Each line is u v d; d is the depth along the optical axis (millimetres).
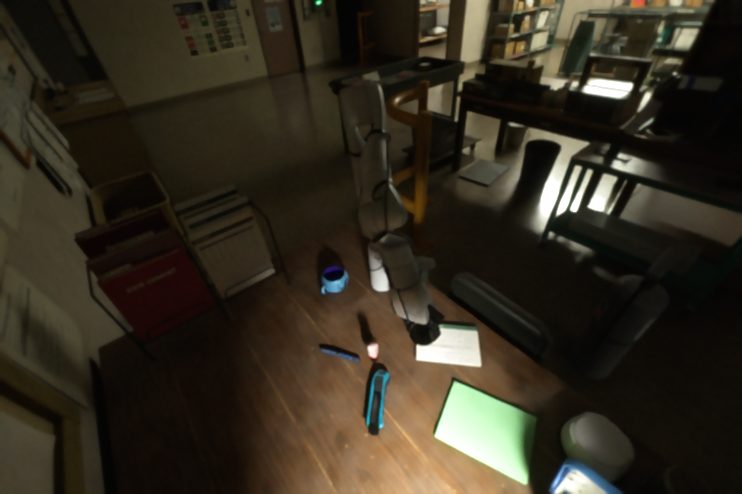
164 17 5922
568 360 1814
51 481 649
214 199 1145
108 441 969
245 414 942
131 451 887
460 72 3832
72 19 4465
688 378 1693
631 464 785
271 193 3481
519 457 804
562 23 8179
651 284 1351
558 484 676
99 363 1191
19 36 3817
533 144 3197
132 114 6148
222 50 6721
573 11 7898
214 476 828
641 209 2515
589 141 2410
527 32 6989
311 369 1035
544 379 958
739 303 2019
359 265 1388
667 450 1458
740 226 2287
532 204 2986
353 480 800
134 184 2746
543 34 7495
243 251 1171
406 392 957
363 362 1041
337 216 3060
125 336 1187
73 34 4550
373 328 1138
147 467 854
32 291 1014
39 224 1361
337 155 4099
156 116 5939
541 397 919
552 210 2310
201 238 1065
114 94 2826
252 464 842
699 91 2124
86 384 1026
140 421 947
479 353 1023
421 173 2153
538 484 768
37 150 1760
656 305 1334
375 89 763
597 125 2290
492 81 2911
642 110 1817
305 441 875
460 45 6692
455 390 941
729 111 1969
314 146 4369
